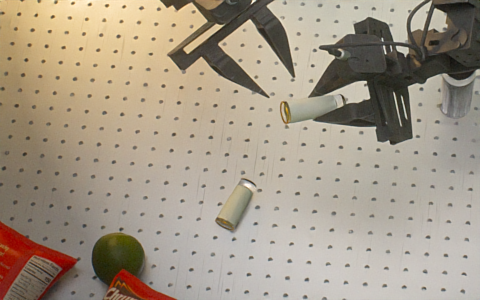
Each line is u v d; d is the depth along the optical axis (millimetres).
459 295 1825
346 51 1478
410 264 1846
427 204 1883
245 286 1836
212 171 1911
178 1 1567
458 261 1846
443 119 1938
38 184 1906
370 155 1917
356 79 1499
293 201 1889
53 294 1835
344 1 2024
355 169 1908
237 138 1932
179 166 1915
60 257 1826
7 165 1920
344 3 2023
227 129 1938
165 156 1922
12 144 1934
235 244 1863
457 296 1824
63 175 1912
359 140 1927
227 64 1574
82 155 1925
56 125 1946
